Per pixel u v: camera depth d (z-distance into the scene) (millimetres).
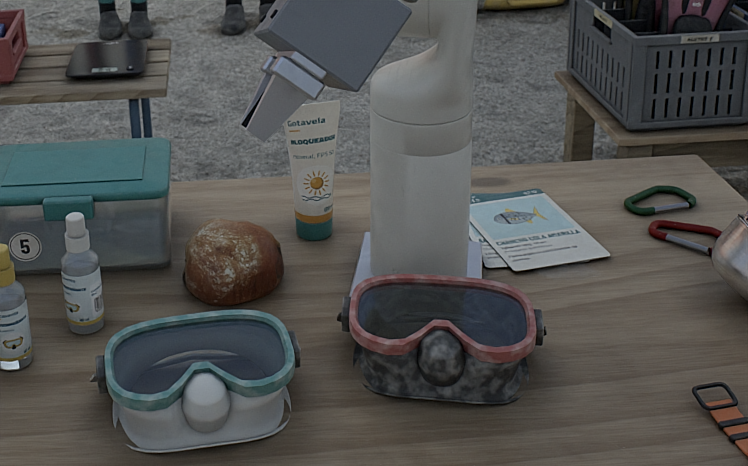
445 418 758
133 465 733
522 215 1037
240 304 925
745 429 713
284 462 725
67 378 837
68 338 891
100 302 894
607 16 2312
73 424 780
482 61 3494
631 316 862
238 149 2937
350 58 544
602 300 889
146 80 2301
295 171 1012
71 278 877
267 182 1159
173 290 955
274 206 1103
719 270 856
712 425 725
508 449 720
